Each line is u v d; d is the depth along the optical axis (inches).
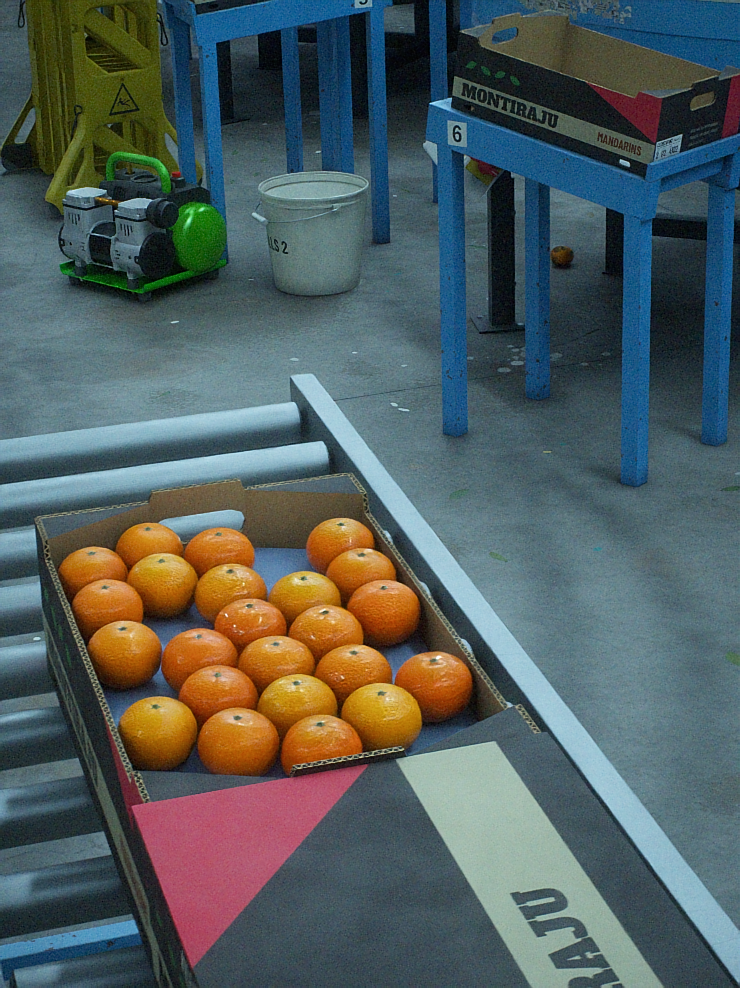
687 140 165.14
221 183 232.08
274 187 226.92
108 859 68.70
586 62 178.05
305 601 72.17
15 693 81.02
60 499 94.59
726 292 175.47
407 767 61.31
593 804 59.45
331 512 78.80
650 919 54.67
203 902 55.63
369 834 58.30
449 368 181.98
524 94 168.57
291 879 56.48
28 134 277.39
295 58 256.75
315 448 97.89
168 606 73.70
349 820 58.93
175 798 60.06
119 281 226.17
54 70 266.44
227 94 300.66
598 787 71.14
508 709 64.43
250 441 101.65
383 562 74.27
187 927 54.67
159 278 225.51
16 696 81.23
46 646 78.87
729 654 144.14
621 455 172.16
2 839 71.78
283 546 79.61
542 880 56.26
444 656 67.93
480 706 67.98
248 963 53.30
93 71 252.89
